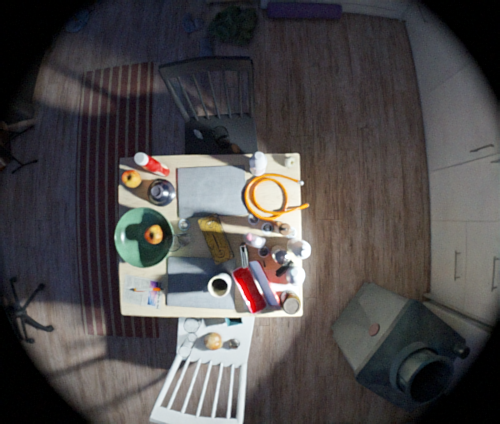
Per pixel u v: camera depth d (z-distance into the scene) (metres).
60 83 1.774
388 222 1.734
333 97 1.768
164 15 1.794
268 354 1.698
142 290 0.973
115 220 1.727
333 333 1.590
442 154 1.508
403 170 1.748
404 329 1.098
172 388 1.686
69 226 1.730
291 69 1.775
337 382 1.689
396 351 1.077
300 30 1.788
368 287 1.593
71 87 1.772
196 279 0.979
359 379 1.108
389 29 1.793
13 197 1.738
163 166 0.930
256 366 1.694
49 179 1.744
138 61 1.778
